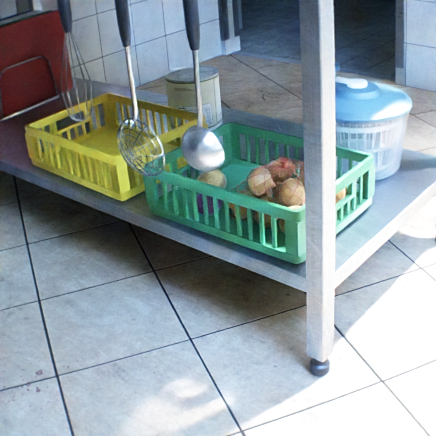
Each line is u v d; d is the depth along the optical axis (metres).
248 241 1.301
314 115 1.047
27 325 1.522
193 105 1.848
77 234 1.891
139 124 1.975
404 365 1.325
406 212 1.421
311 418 1.218
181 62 3.273
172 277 1.669
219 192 1.293
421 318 1.455
